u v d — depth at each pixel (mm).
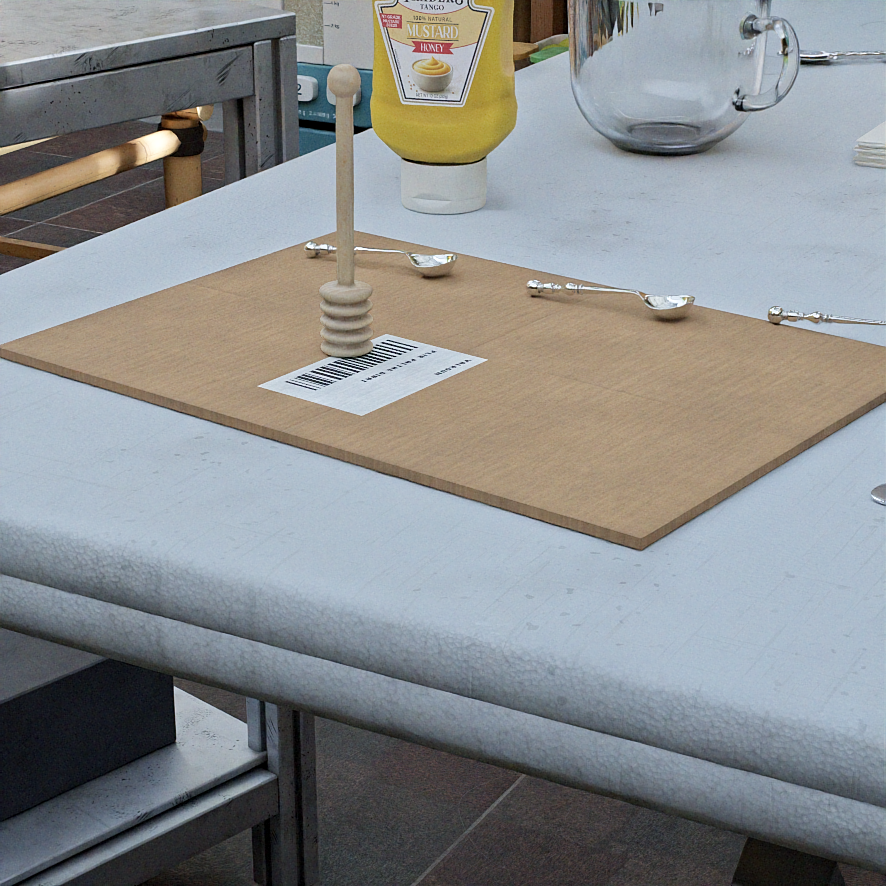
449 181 1006
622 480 694
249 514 680
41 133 1369
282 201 1036
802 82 1291
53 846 1577
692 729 575
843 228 990
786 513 680
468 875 1808
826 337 829
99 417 761
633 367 797
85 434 746
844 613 613
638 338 828
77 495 695
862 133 1167
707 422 743
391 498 692
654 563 645
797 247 961
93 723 1650
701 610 615
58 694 1616
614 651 592
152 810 1627
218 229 989
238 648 647
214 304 869
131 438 742
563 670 591
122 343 823
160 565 654
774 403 761
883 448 733
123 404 774
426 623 613
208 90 1461
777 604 619
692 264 936
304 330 837
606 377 786
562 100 1245
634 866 1820
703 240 972
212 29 1447
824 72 1318
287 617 634
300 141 3652
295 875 1738
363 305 802
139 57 1408
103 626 673
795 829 569
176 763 1690
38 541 676
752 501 690
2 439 741
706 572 639
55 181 2713
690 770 580
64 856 1573
